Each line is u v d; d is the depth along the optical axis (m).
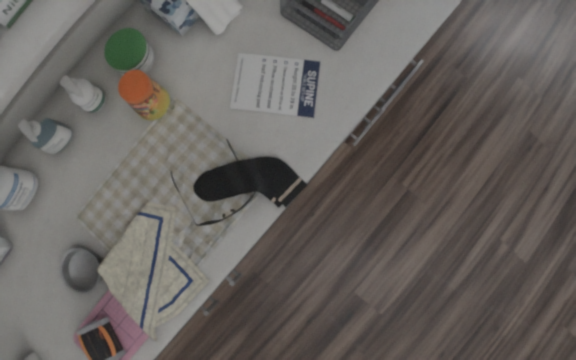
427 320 1.809
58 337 0.915
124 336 0.915
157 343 0.917
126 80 0.846
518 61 1.927
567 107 1.906
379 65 0.980
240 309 1.814
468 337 1.800
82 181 0.952
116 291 0.900
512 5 1.957
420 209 1.857
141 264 0.920
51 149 0.915
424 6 0.996
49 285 0.928
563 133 1.893
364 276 1.829
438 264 1.833
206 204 0.947
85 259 0.933
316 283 1.826
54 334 0.916
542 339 1.795
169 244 0.934
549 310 1.809
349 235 1.846
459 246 1.841
